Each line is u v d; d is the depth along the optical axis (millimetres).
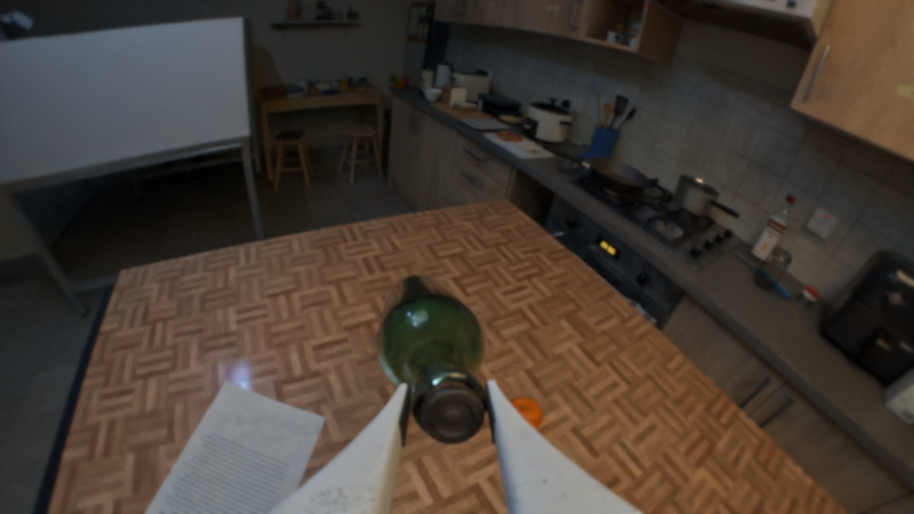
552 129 1606
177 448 410
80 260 1643
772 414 679
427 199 2326
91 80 883
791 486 453
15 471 689
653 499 458
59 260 1592
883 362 549
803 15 509
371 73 3473
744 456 517
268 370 581
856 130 568
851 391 543
